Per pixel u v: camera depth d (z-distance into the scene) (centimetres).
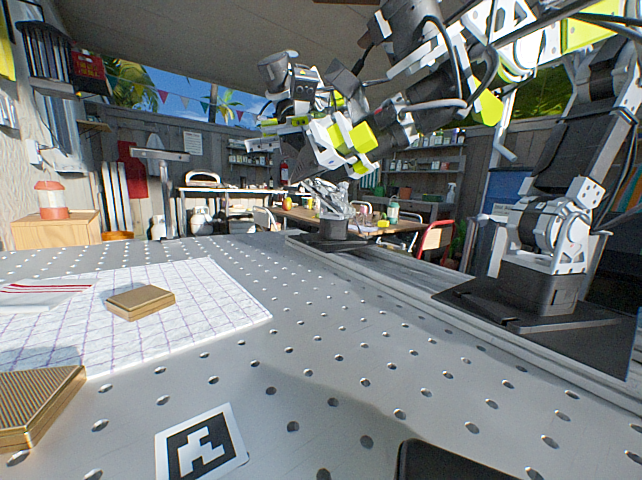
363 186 465.6
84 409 24.5
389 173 418.9
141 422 23.5
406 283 50.8
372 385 29.4
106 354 31.4
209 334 36.6
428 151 363.0
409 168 390.9
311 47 263.7
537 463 21.9
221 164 397.6
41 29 119.8
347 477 20.0
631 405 27.5
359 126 25.1
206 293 49.4
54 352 31.3
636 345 36.8
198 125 365.1
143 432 22.6
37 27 118.2
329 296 52.0
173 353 32.8
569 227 33.7
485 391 29.4
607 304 233.2
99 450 20.9
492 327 38.2
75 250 72.2
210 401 26.1
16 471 19.2
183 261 67.0
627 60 31.4
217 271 61.2
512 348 36.3
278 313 44.1
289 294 51.8
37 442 21.1
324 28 230.1
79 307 41.8
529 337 33.1
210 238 95.2
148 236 359.5
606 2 26.7
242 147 401.6
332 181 37.6
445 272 58.9
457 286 49.1
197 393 27.0
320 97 53.9
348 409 26.1
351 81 28.1
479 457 22.1
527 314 37.2
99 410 24.4
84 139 271.6
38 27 118.3
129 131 322.7
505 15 23.6
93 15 230.1
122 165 285.4
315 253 77.1
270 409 25.6
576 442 23.9
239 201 428.1
